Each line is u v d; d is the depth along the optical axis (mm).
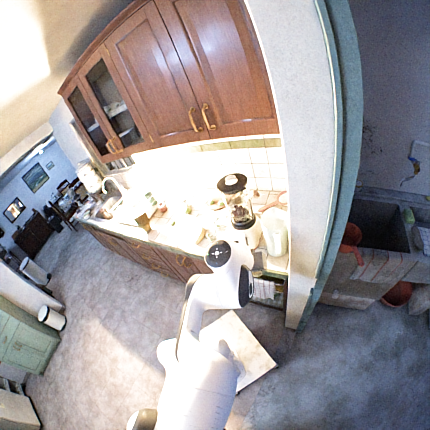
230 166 1219
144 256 1772
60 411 992
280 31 167
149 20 390
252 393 1036
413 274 598
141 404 1118
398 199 800
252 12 155
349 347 1006
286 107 266
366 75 515
